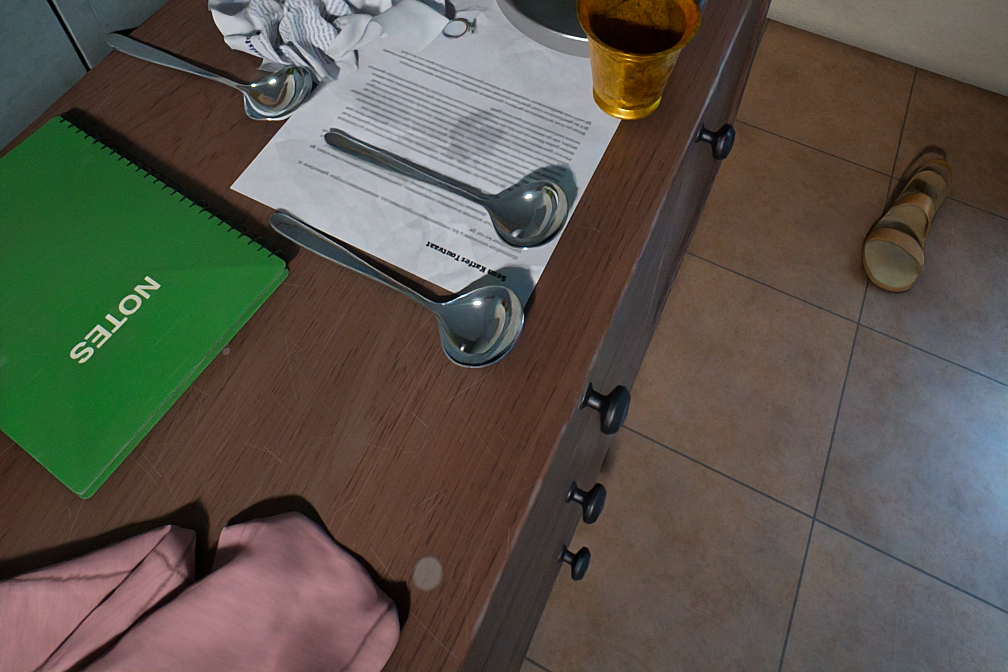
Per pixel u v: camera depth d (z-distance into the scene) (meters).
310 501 0.440
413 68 0.642
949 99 1.661
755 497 1.170
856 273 1.403
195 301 0.501
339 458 0.455
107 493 0.441
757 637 1.062
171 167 0.577
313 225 0.549
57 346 0.481
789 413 1.248
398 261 0.534
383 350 0.495
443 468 0.453
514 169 0.582
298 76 0.620
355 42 0.643
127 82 0.627
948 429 1.237
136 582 0.400
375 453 0.457
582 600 1.084
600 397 0.610
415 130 0.603
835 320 1.347
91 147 0.573
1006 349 1.321
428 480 0.448
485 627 0.532
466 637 0.402
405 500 0.442
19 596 0.400
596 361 0.499
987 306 1.369
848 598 1.092
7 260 0.516
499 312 0.506
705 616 1.075
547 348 0.498
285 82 0.623
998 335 1.336
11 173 0.558
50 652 0.391
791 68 1.706
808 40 1.760
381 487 0.446
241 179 0.572
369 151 0.585
